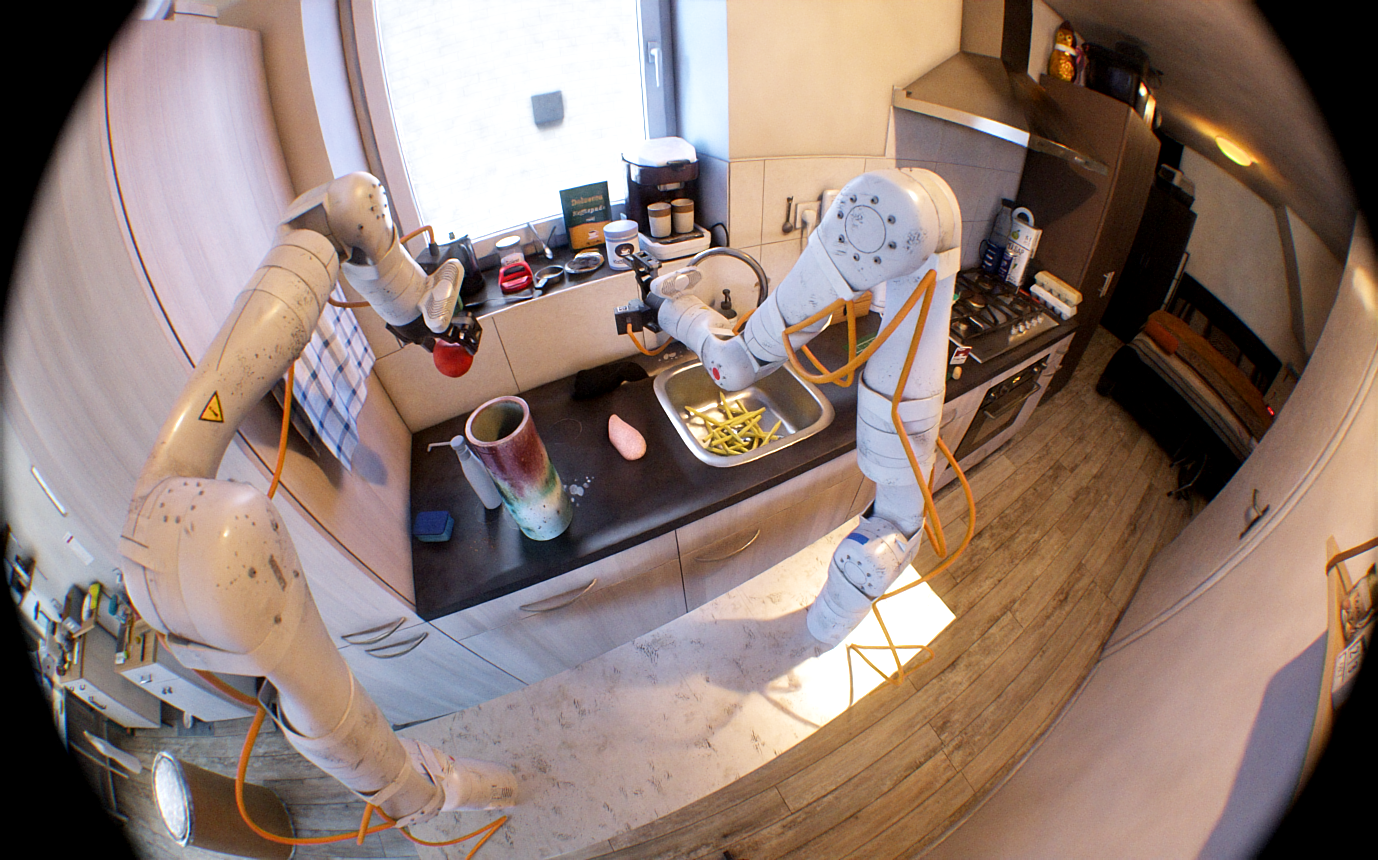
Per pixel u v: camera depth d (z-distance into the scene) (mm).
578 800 528
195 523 97
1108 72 769
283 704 157
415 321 430
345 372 651
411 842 875
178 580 82
